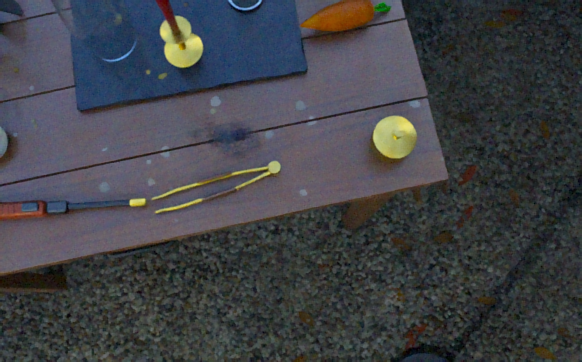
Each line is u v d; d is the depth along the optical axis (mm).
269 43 824
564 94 1637
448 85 1640
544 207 1583
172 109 816
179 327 1506
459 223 1558
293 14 833
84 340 1501
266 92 820
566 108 1627
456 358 1502
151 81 814
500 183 1598
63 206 767
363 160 799
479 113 1625
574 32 1673
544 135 1607
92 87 813
